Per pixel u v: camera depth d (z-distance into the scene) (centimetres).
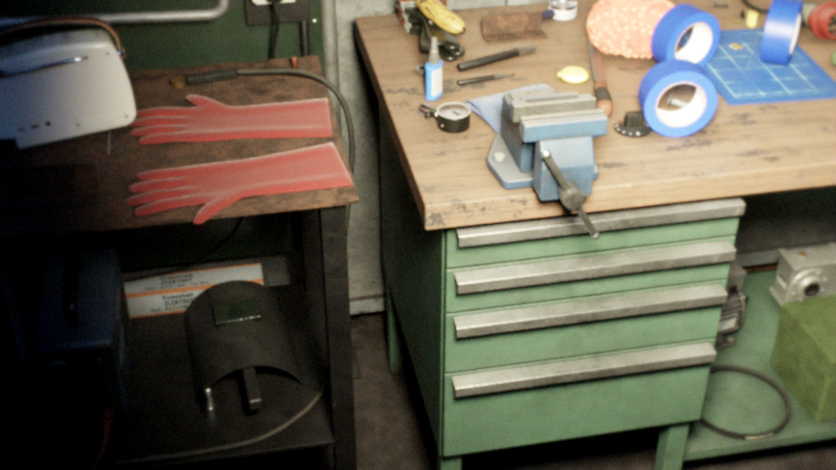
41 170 169.4
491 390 188.1
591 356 192.4
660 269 184.5
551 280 177.2
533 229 170.8
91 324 199.1
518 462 240.5
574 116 158.3
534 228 170.8
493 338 185.7
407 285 217.6
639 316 189.4
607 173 171.0
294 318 232.6
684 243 182.4
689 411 205.2
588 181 160.4
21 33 207.1
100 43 179.9
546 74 199.8
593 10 203.4
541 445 244.8
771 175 172.9
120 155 183.7
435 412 200.7
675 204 176.4
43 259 235.0
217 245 241.6
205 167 178.7
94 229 166.0
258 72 207.2
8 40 207.3
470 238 169.4
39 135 184.2
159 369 219.1
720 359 247.5
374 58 205.5
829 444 244.8
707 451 224.7
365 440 246.1
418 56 206.2
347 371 194.0
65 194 172.2
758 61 203.6
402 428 249.2
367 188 253.4
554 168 154.8
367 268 266.0
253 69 210.8
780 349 240.4
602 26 200.9
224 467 239.3
